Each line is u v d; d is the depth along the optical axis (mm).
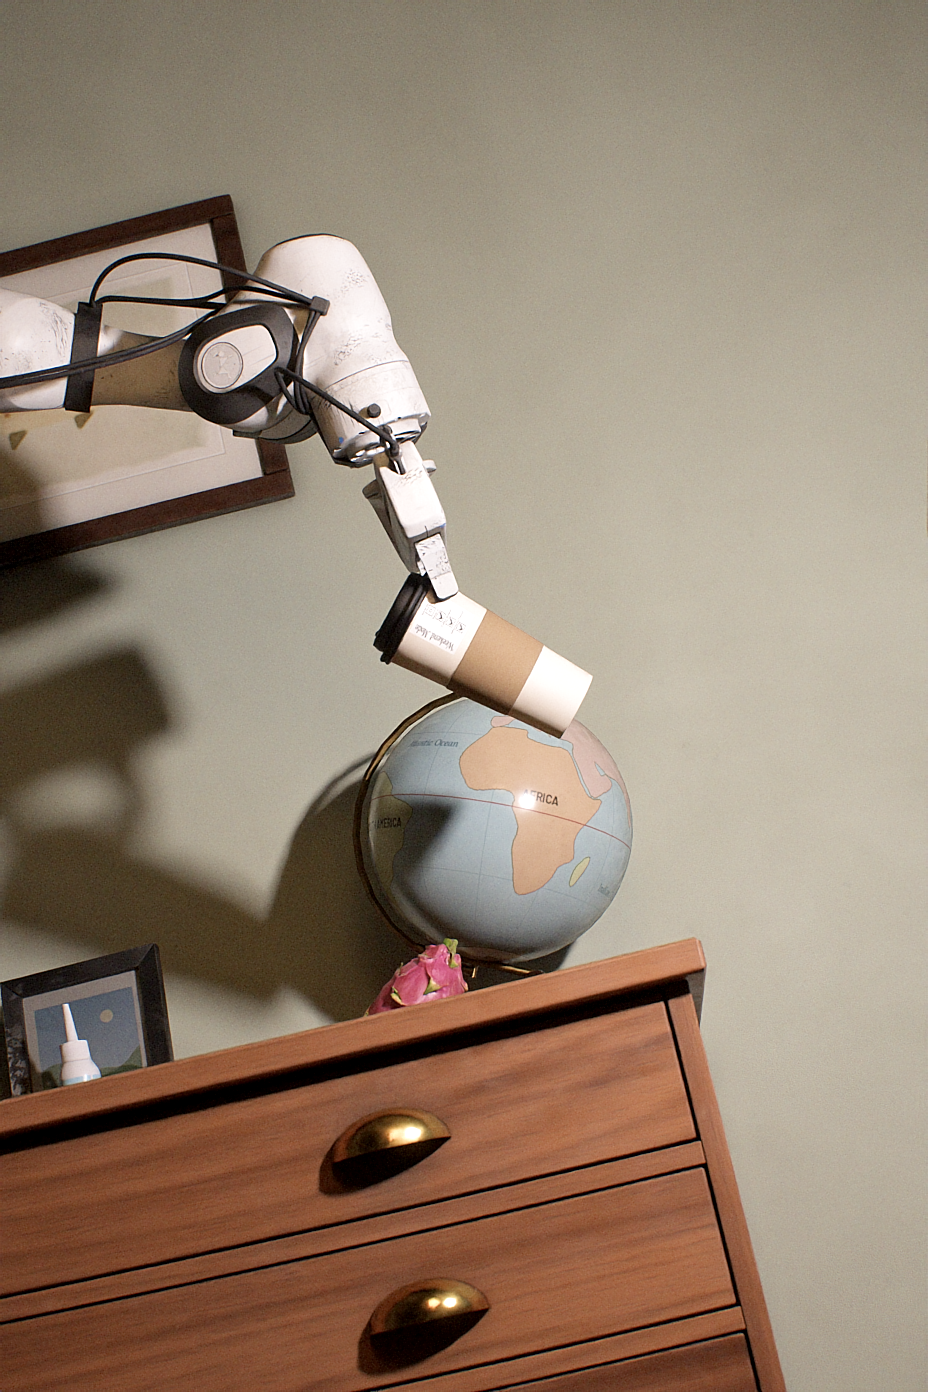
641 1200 1752
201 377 2046
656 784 2533
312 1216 1768
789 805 2517
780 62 2712
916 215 2657
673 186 2686
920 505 2580
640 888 2509
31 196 2746
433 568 1999
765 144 2690
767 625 2562
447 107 2730
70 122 2764
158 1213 1776
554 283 2670
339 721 2574
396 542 2133
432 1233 1758
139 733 2588
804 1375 2381
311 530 2626
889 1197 2416
